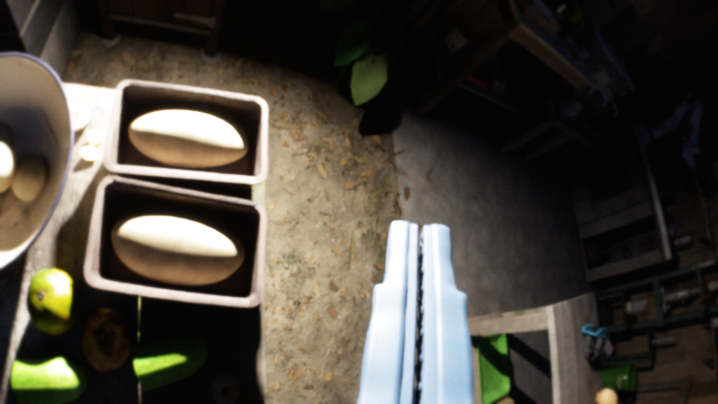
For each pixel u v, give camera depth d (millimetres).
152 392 375
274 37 1700
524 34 1366
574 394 1015
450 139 2145
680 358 1990
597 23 1869
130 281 402
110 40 1237
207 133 461
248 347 463
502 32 1420
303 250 1438
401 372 79
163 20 1217
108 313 367
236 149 494
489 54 1540
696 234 2042
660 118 2455
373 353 84
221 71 1490
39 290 291
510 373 1825
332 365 1341
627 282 2687
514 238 2201
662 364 2153
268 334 1257
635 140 2287
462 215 1989
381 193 1734
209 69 1457
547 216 2535
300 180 1531
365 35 1356
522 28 1322
